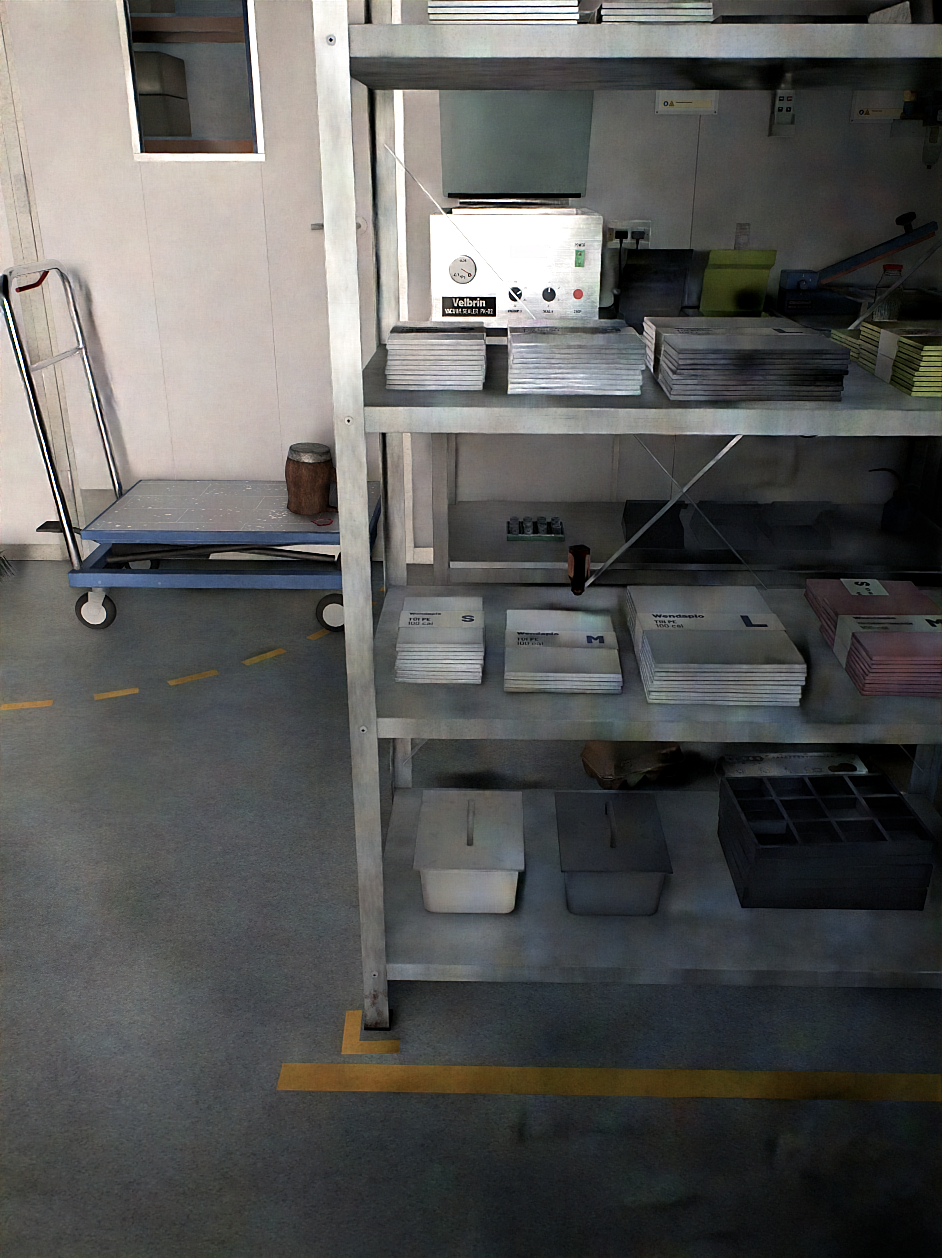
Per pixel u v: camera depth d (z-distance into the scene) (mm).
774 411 1191
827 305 2878
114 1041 1538
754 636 1449
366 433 3238
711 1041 1540
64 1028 1561
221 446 3263
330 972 1671
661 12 1118
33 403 2657
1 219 3016
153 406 3218
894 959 1526
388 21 1460
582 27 1044
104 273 3066
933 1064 1502
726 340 1267
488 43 1052
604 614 1597
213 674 2652
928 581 2770
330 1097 1446
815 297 2870
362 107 2881
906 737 1353
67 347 3152
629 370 1250
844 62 1095
